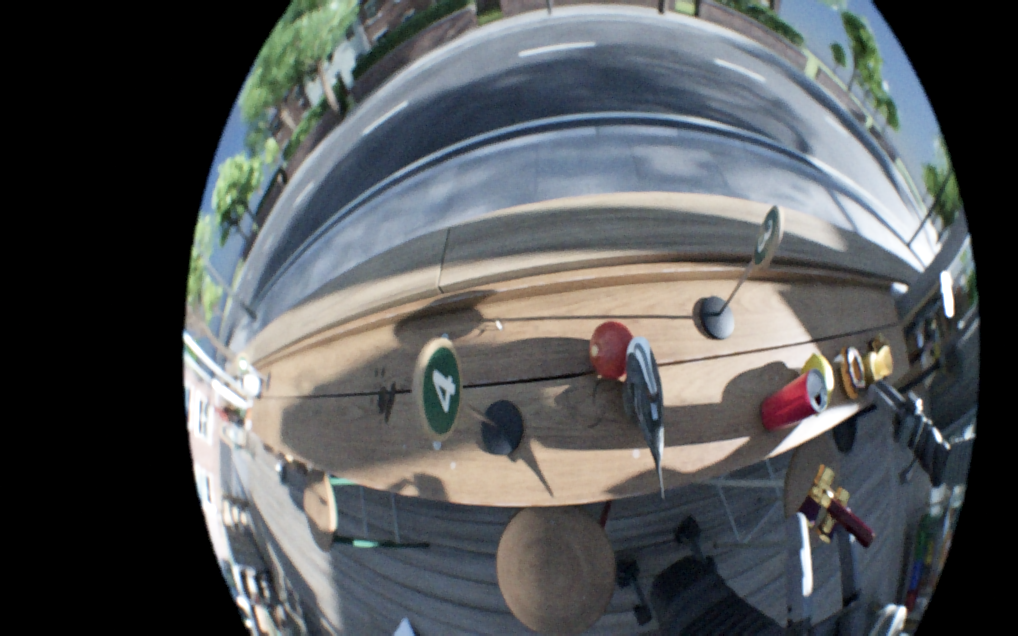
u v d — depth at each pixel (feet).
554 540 1.905
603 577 1.787
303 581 2.868
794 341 1.343
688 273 1.435
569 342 1.414
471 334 1.462
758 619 1.216
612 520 3.994
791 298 1.439
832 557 3.015
